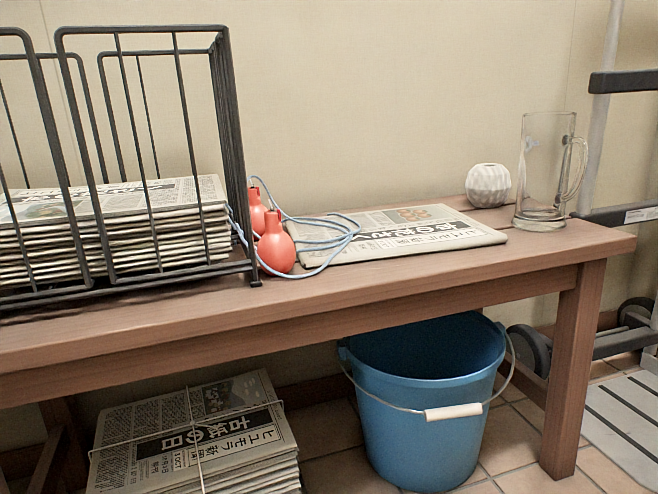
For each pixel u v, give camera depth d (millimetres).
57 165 429
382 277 531
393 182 880
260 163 792
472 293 594
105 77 620
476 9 827
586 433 845
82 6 649
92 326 453
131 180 737
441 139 884
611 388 962
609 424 861
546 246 600
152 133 726
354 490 760
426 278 534
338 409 955
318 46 763
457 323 849
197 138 748
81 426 792
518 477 767
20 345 424
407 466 726
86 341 436
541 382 779
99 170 718
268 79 755
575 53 918
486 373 658
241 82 743
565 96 941
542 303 1096
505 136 926
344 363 972
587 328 666
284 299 489
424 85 840
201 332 469
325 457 832
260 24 726
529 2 855
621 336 988
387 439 723
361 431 890
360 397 748
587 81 946
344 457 829
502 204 819
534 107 926
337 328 547
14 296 452
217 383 784
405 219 721
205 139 753
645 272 1119
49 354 429
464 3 817
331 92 793
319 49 765
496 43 859
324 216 763
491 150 925
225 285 534
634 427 852
